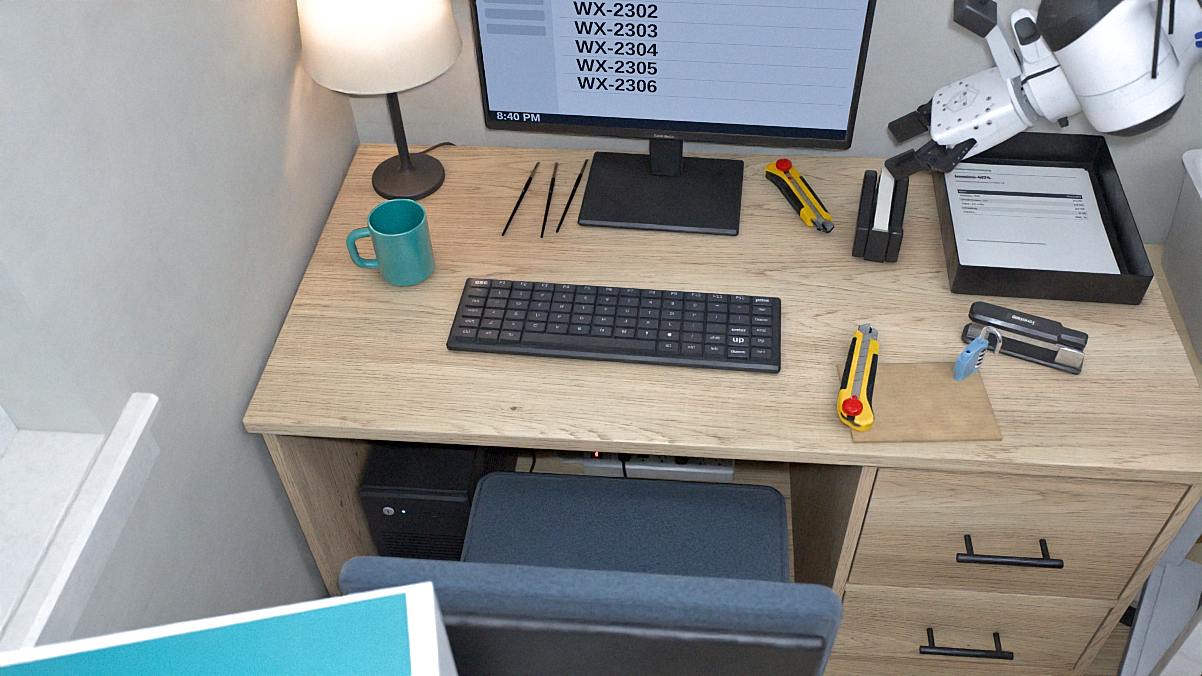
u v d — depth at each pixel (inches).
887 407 50.62
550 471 84.92
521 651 35.19
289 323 56.29
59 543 37.03
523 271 58.60
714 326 53.92
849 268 57.88
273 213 55.89
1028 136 62.78
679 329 53.85
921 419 50.03
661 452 50.26
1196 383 51.25
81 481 39.06
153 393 42.14
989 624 59.83
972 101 47.82
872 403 50.82
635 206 61.57
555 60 57.30
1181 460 48.05
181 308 46.19
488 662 36.23
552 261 59.11
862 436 49.42
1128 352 52.82
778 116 57.81
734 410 51.01
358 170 65.74
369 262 57.85
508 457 80.82
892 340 53.95
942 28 60.06
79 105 37.89
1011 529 53.00
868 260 58.16
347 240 56.43
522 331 54.36
